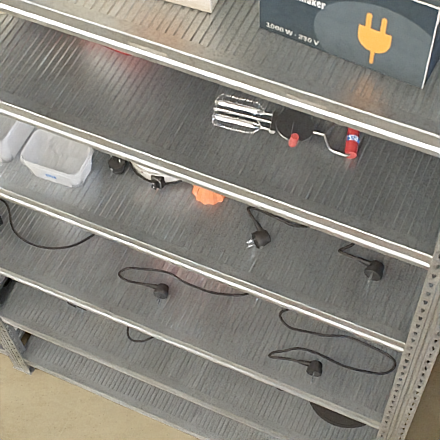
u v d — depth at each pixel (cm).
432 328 173.3
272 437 294.9
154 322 238.5
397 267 192.8
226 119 161.8
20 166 208.8
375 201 160.0
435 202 159.5
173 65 141.3
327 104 133.2
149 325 238.1
